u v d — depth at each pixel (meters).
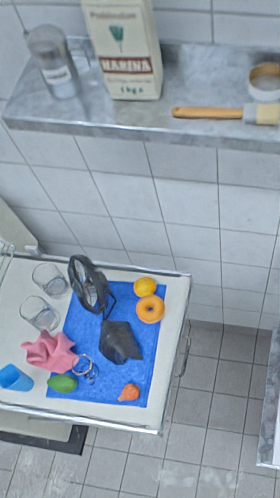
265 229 1.165
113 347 1.024
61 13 0.664
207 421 1.897
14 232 1.217
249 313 1.788
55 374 1.071
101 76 0.700
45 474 1.832
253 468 1.816
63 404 1.045
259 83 0.681
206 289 1.622
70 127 0.674
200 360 2.004
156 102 0.672
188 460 1.836
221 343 2.033
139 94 0.662
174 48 0.680
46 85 0.669
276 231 1.166
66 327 1.118
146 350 1.087
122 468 1.832
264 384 1.951
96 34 0.571
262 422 1.689
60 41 0.606
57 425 1.712
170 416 1.910
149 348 1.089
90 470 1.833
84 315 1.130
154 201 1.121
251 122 0.645
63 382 1.004
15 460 1.858
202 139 0.654
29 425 1.476
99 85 0.692
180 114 0.652
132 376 1.062
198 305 1.795
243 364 1.990
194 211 1.137
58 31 0.607
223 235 1.230
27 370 1.081
